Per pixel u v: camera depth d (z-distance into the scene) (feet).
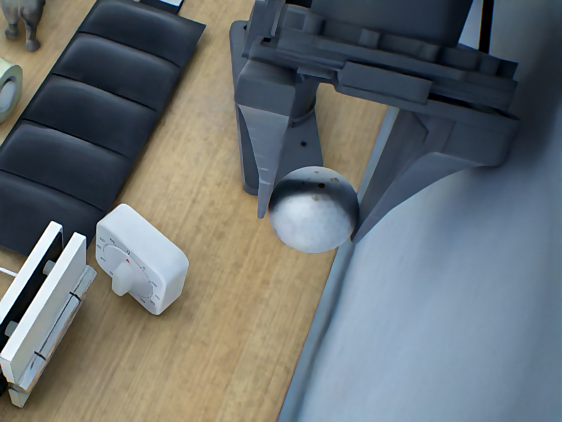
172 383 1.797
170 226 2.017
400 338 1.136
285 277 1.957
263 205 1.151
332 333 1.839
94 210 1.971
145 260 1.701
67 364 1.807
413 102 0.807
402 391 1.002
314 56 0.835
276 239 2.014
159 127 2.184
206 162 2.130
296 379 2.153
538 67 1.000
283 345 1.861
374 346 1.296
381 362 1.194
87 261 1.950
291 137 2.146
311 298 1.930
